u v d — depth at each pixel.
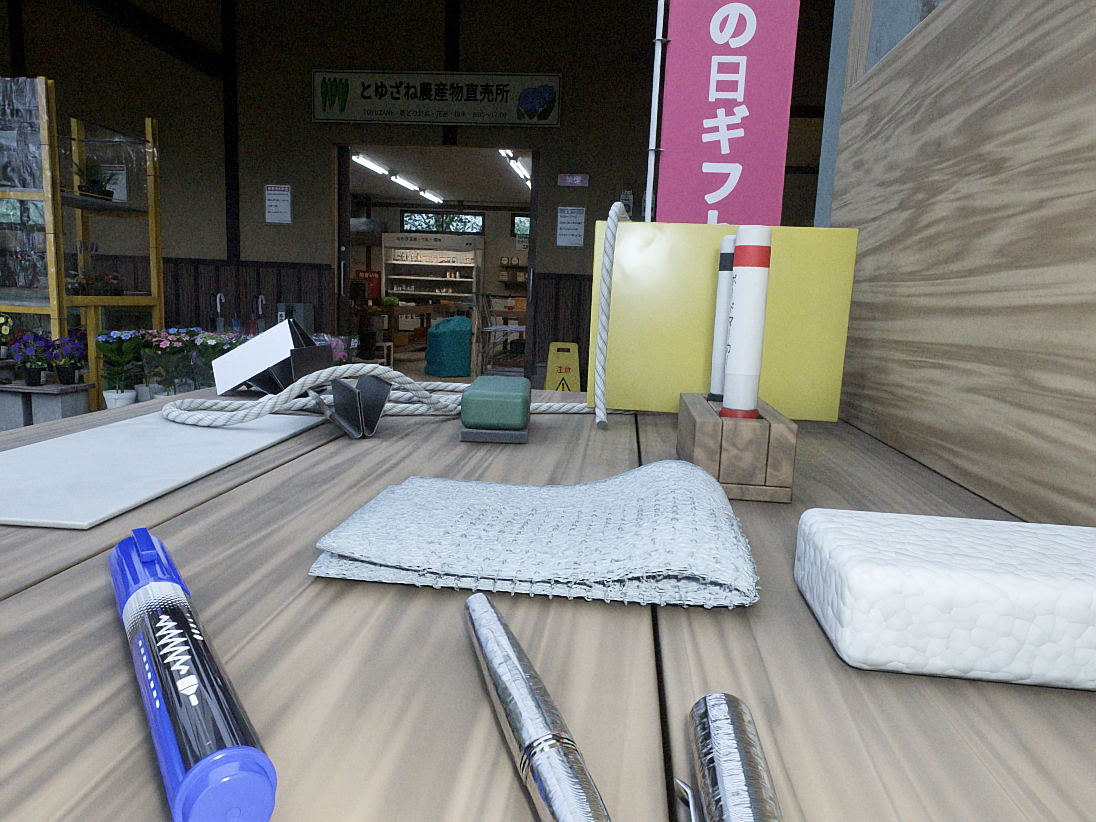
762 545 0.308
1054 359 0.342
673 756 0.164
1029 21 0.382
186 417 0.492
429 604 0.236
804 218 5.490
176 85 6.123
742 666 0.205
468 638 0.214
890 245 0.563
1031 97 0.376
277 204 6.165
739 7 2.636
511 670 0.171
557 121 5.830
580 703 0.183
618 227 0.586
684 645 0.216
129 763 0.153
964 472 0.423
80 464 0.380
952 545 0.221
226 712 0.143
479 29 5.819
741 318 0.381
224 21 6.006
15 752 0.155
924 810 0.149
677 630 0.225
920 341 0.496
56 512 0.302
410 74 5.895
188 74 6.100
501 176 11.291
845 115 0.704
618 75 5.761
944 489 0.421
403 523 0.273
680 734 0.171
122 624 0.214
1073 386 0.327
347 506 0.338
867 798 0.152
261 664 0.195
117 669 0.190
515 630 0.221
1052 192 0.352
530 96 5.825
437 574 0.250
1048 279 0.351
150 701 0.154
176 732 0.139
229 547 0.280
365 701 0.179
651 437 0.541
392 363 8.648
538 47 5.793
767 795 0.131
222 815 0.126
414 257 14.298
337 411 0.551
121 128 6.219
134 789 0.146
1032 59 0.377
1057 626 0.194
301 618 0.223
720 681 0.196
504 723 0.159
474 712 0.177
